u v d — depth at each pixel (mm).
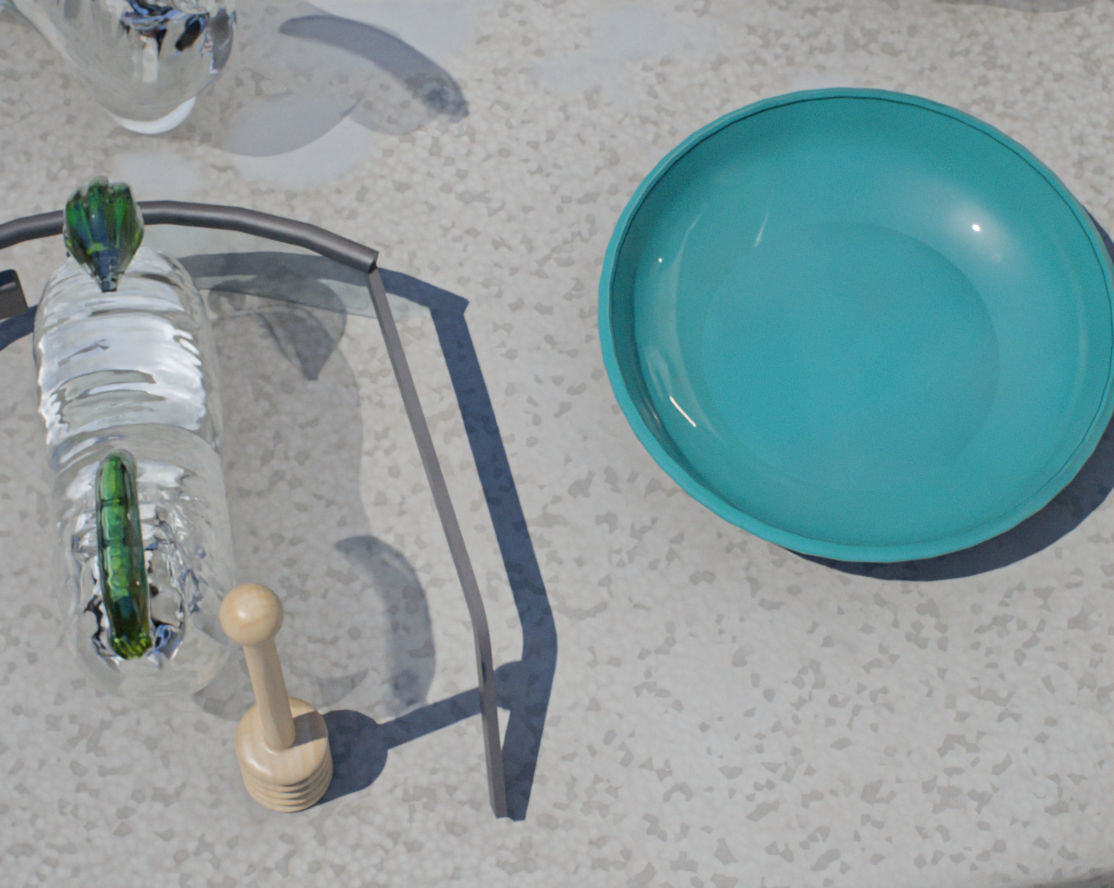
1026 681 636
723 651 636
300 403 657
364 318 666
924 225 674
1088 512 653
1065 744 630
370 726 626
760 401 655
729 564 645
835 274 670
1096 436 631
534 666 633
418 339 665
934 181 673
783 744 628
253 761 595
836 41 702
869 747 628
